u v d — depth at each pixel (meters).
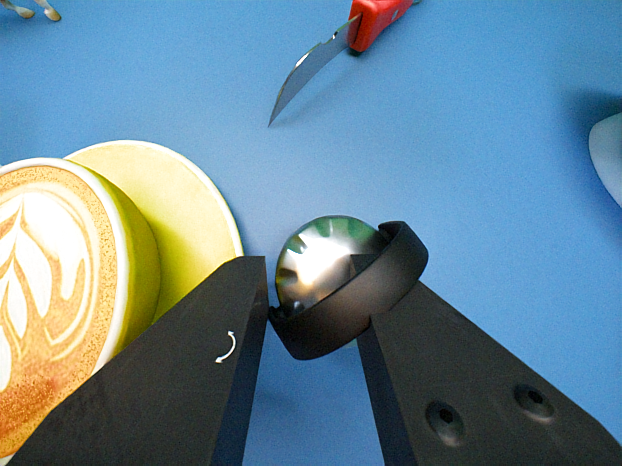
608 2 0.246
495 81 0.180
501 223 0.130
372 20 0.153
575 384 0.092
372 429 0.089
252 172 0.146
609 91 0.178
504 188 0.140
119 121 0.162
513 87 0.177
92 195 0.077
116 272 0.066
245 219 0.133
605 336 0.100
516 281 0.115
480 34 0.206
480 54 0.194
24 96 0.174
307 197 0.139
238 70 0.182
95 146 0.131
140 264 0.072
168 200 0.125
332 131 0.159
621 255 0.118
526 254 0.121
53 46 0.201
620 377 0.091
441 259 0.122
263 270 0.084
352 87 0.175
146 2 0.226
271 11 0.215
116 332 0.058
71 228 0.071
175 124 0.161
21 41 0.206
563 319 0.105
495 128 0.160
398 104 0.168
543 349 0.100
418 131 0.159
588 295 0.109
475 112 0.166
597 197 0.135
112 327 0.058
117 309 0.060
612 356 0.095
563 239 0.124
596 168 0.143
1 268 0.064
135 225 0.079
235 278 0.076
